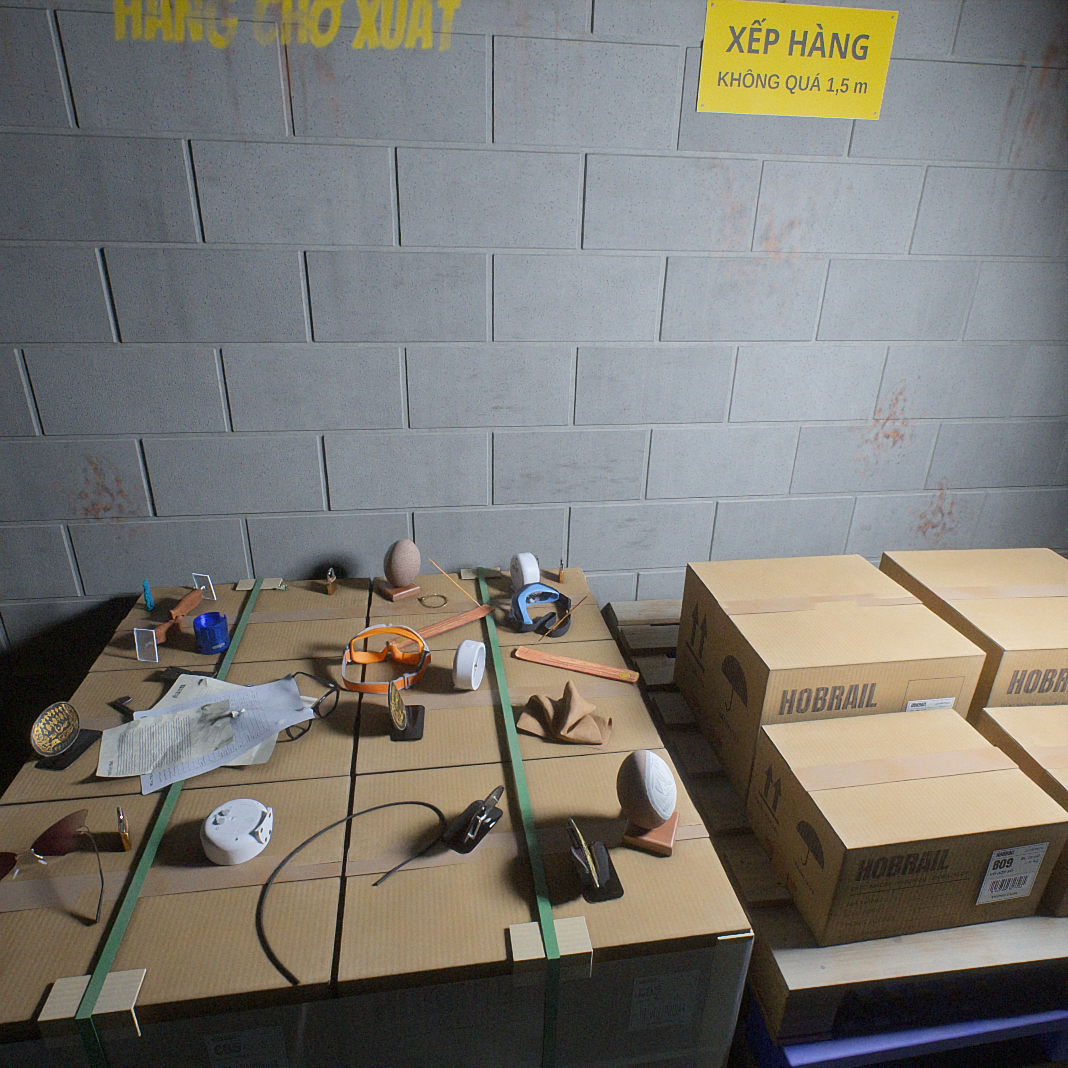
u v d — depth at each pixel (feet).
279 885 3.270
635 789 3.357
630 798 3.378
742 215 5.413
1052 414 6.505
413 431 5.718
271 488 5.716
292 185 4.902
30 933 3.027
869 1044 3.519
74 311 5.012
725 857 4.023
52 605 5.844
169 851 3.429
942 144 5.420
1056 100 5.418
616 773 3.966
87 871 3.315
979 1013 3.669
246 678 4.684
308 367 5.394
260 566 5.972
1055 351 6.257
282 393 5.441
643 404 5.899
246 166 4.819
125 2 4.388
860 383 6.108
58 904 3.152
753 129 5.194
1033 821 3.415
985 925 3.645
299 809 3.679
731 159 5.247
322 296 5.209
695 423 6.044
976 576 5.021
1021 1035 3.662
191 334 5.179
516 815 3.680
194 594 5.408
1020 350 6.202
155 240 4.912
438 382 5.582
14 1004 2.760
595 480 6.104
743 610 4.508
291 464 5.663
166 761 3.956
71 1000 2.760
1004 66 5.265
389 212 5.056
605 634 5.270
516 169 5.066
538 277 5.381
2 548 5.594
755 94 5.092
